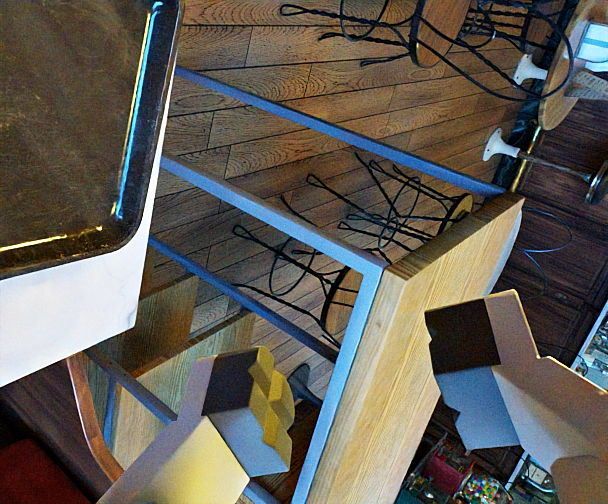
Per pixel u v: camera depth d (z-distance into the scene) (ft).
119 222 2.285
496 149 14.427
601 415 0.242
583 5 6.019
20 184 1.931
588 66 7.079
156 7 2.006
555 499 17.886
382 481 4.305
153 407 4.308
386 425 3.631
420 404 4.131
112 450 4.854
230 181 7.295
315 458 3.340
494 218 3.439
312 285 10.375
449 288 3.335
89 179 2.137
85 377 3.207
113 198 2.262
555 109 6.941
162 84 2.083
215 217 7.383
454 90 11.385
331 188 9.350
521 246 15.942
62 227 2.139
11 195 1.924
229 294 5.742
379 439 3.652
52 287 2.242
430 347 0.318
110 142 2.136
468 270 3.487
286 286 9.645
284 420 0.392
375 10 8.083
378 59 8.714
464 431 0.318
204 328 8.314
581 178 13.442
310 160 8.504
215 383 0.375
